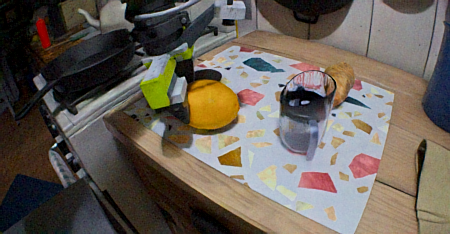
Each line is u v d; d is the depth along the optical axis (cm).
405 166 27.4
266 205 26.3
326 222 23.4
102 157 49.3
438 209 19.9
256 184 28.7
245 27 77.2
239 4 26.7
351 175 27.9
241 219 26.0
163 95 24.2
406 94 41.6
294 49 59.8
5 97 182.8
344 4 50.9
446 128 30.7
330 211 24.4
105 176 51.4
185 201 42.8
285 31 68.8
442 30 36.2
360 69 50.2
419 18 39.7
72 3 118.8
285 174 29.5
